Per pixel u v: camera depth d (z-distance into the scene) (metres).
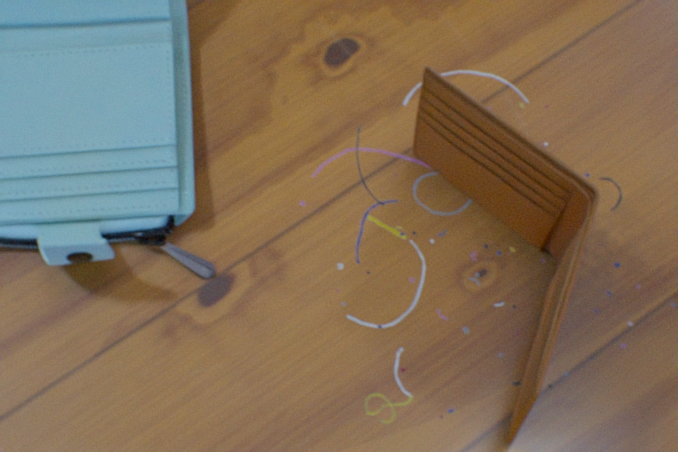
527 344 0.464
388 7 0.523
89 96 0.488
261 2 0.524
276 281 0.475
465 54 0.514
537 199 0.445
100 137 0.481
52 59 0.495
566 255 0.434
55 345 0.465
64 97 0.488
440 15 0.521
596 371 0.460
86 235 0.470
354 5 0.523
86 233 0.471
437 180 0.491
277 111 0.504
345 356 0.463
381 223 0.483
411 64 0.512
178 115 0.493
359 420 0.453
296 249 0.480
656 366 0.460
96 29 0.501
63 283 0.475
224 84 0.509
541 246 0.473
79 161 0.478
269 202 0.488
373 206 0.486
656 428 0.451
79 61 0.494
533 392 0.391
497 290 0.473
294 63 0.512
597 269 0.476
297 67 0.512
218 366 0.461
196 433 0.452
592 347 0.463
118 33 0.501
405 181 0.491
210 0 0.525
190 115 0.494
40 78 0.491
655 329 0.466
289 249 0.480
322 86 0.508
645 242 0.480
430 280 0.474
